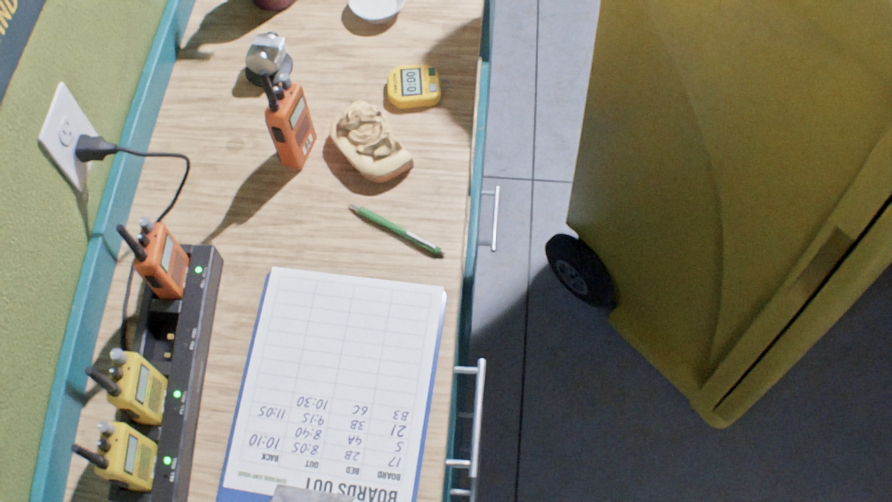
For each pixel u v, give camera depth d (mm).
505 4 2369
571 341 1914
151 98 1109
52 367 915
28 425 858
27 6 764
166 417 901
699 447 1789
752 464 1763
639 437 1808
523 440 1819
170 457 881
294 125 1014
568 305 1954
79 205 964
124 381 826
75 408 937
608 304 1950
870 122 871
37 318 877
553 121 2181
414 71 1129
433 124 1113
